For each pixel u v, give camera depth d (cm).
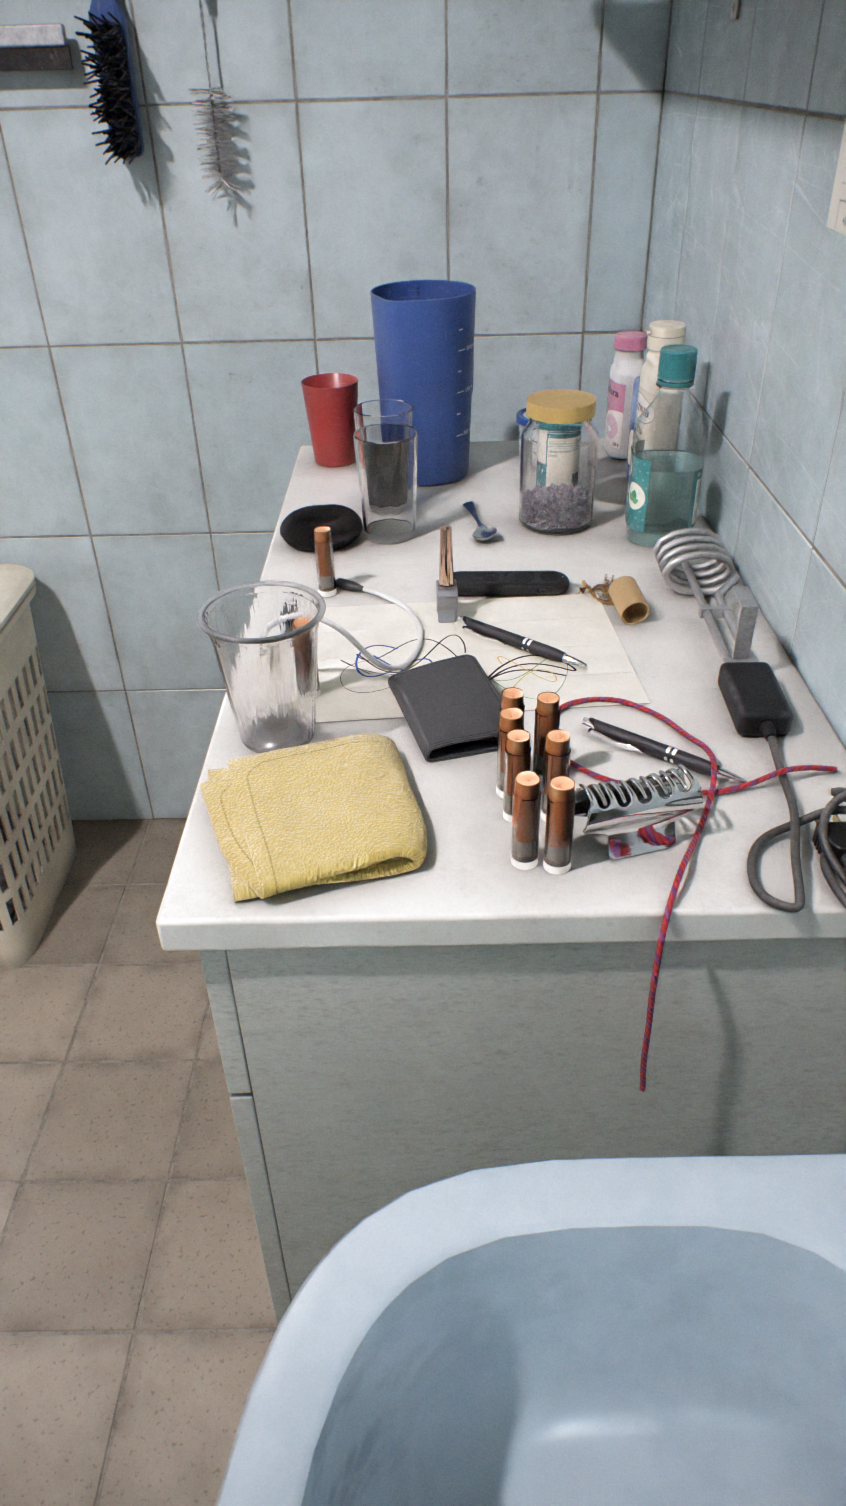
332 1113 76.9
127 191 140.5
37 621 178.1
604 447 137.3
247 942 65.5
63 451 161.1
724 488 110.3
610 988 69.2
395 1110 76.7
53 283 147.1
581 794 68.0
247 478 163.7
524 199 141.2
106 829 201.2
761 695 80.4
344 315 149.7
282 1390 39.8
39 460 161.9
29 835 169.5
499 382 155.2
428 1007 70.2
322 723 83.2
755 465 99.7
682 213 125.8
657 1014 70.7
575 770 76.9
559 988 69.2
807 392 85.7
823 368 82.1
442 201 141.3
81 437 159.8
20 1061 155.0
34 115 135.4
